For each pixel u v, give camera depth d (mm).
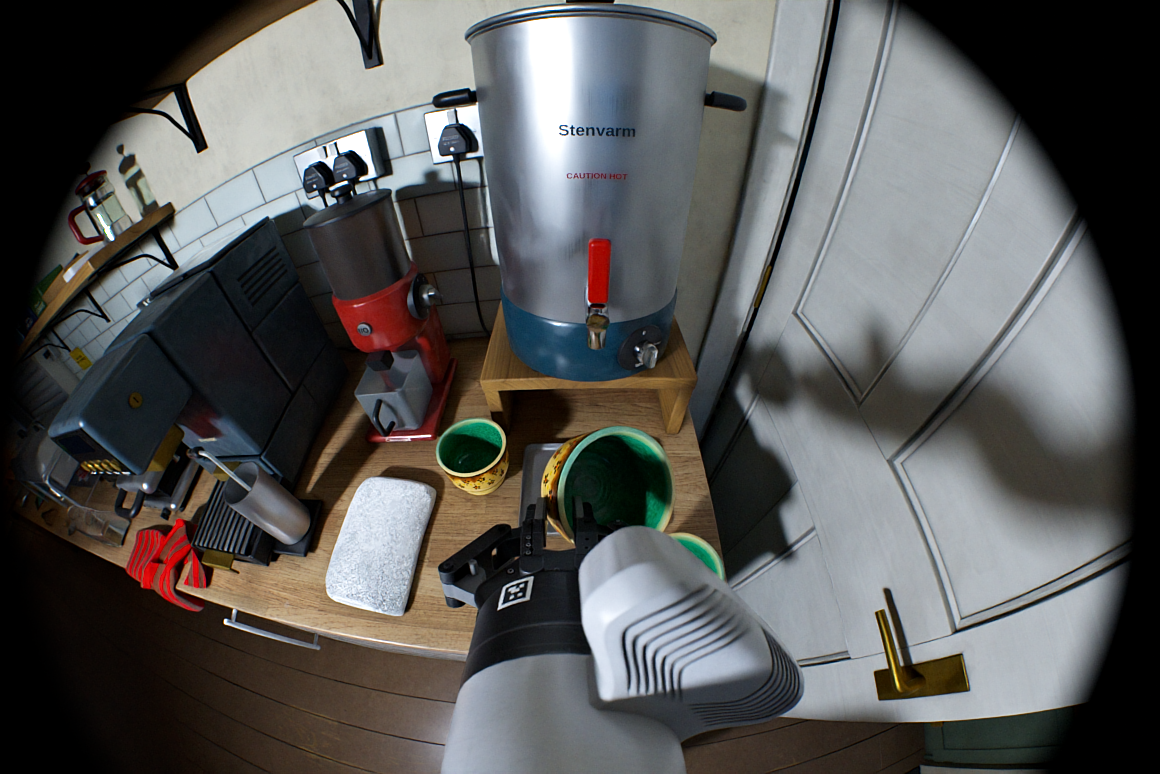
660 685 75
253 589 422
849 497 437
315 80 260
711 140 391
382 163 401
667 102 189
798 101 295
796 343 542
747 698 79
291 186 396
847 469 441
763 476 727
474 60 183
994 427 200
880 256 317
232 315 347
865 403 392
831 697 420
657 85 174
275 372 460
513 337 445
